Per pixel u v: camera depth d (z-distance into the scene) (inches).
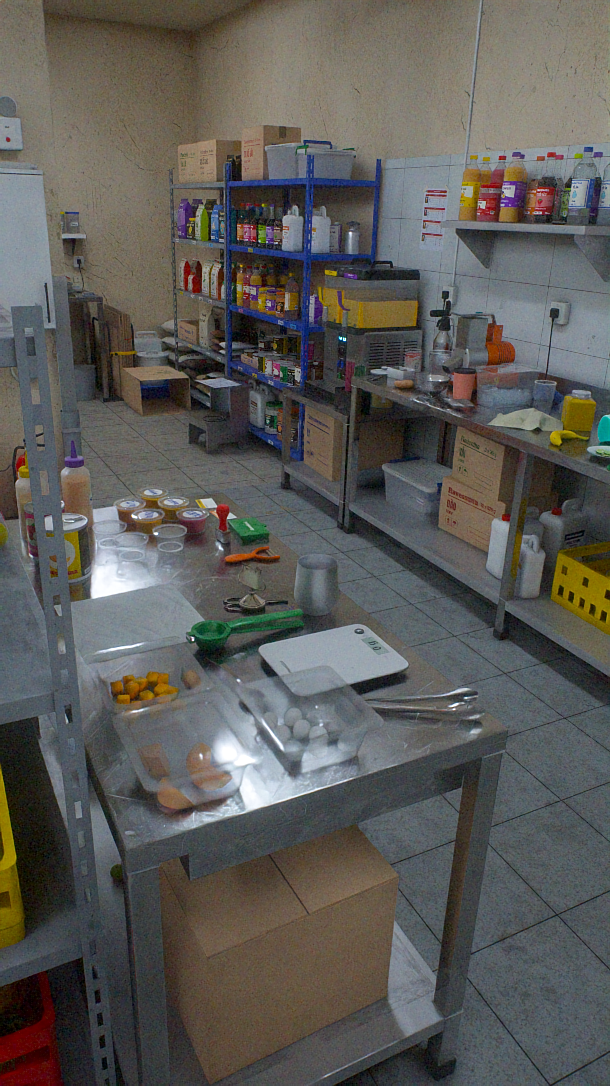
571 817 86.19
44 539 34.72
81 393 261.94
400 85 164.21
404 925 72.54
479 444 133.71
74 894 47.33
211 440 209.05
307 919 50.87
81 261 265.20
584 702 106.76
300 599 59.90
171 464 200.76
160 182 268.55
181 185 235.43
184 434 227.65
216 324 241.74
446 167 154.97
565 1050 62.04
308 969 52.81
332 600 59.89
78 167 255.84
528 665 115.20
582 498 136.39
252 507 173.31
